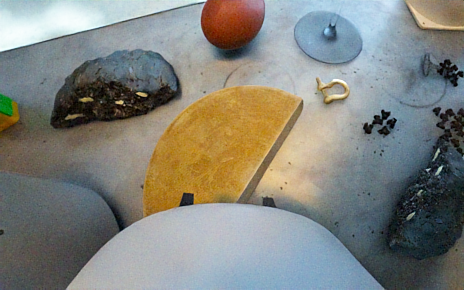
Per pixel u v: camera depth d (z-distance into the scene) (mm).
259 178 99
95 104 62
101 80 64
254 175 88
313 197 108
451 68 260
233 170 83
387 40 270
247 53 179
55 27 453
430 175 126
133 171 62
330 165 132
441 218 93
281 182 108
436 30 329
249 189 85
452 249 95
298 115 148
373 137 163
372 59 236
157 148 69
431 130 186
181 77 129
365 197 119
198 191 65
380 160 147
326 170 127
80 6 615
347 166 135
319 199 108
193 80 133
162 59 119
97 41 99
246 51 180
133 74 85
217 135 94
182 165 70
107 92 67
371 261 81
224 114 107
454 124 192
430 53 280
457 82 252
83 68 58
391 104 197
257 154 97
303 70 191
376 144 158
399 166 147
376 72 223
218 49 167
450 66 273
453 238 89
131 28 128
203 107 104
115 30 116
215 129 97
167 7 994
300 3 263
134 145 73
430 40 303
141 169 66
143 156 72
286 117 125
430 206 98
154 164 62
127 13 799
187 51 148
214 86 140
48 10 461
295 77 182
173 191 58
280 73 178
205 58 153
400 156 155
